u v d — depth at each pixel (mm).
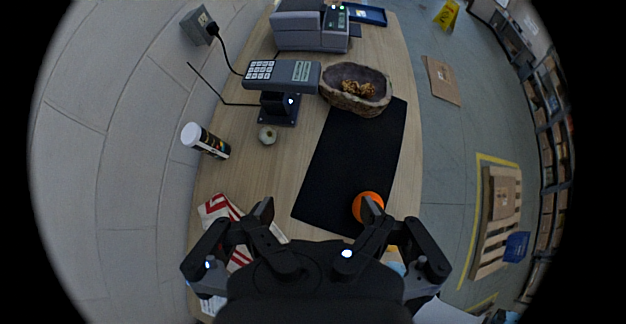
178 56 343
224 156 467
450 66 1443
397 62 509
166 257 352
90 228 124
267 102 428
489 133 1185
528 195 794
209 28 326
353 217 403
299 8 507
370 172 426
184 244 445
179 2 258
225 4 438
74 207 91
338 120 473
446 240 1032
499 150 1108
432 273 51
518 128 1078
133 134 262
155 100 311
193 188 477
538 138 876
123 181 239
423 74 1464
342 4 621
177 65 351
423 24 1694
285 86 336
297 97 501
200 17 294
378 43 540
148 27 211
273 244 80
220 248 88
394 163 424
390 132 446
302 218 418
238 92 545
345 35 448
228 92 552
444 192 1152
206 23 325
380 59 518
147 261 274
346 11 475
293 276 60
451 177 1172
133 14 150
